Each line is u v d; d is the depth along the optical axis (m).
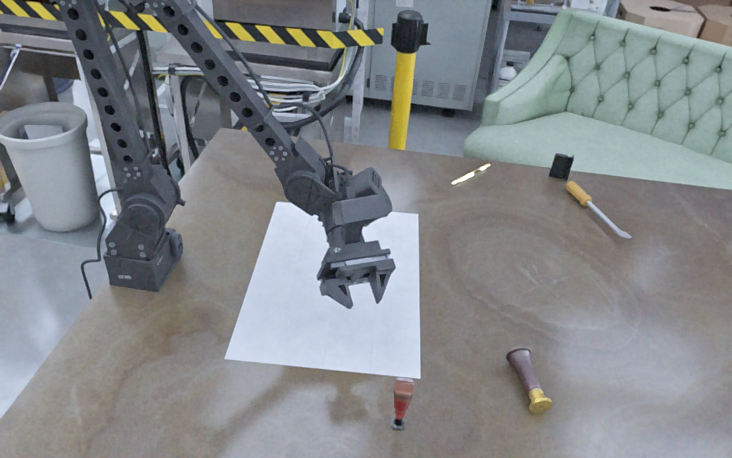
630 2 3.317
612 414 0.826
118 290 0.987
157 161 2.445
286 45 1.718
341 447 0.767
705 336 0.956
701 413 0.833
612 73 2.284
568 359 0.905
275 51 1.736
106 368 0.855
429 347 0.913
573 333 0.949
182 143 1.981
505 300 1.006
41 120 2.256
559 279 1.056
